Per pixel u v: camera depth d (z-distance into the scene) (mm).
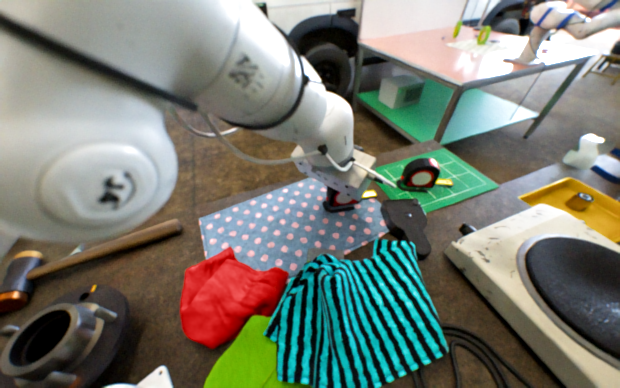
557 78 3233
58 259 463
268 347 336
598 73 3101
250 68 134
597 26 1186
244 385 308
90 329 308
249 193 576
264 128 177
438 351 311
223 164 2125
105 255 447
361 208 520
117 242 455
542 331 294
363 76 3613
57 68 80
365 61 2534
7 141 78
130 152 102
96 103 91
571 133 2248
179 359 335
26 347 290
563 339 283
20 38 73
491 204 518
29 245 1563
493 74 1454
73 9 76
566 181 661
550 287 316
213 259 425
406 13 2240
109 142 96
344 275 347
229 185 1914
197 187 1913
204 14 103
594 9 1189
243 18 122
